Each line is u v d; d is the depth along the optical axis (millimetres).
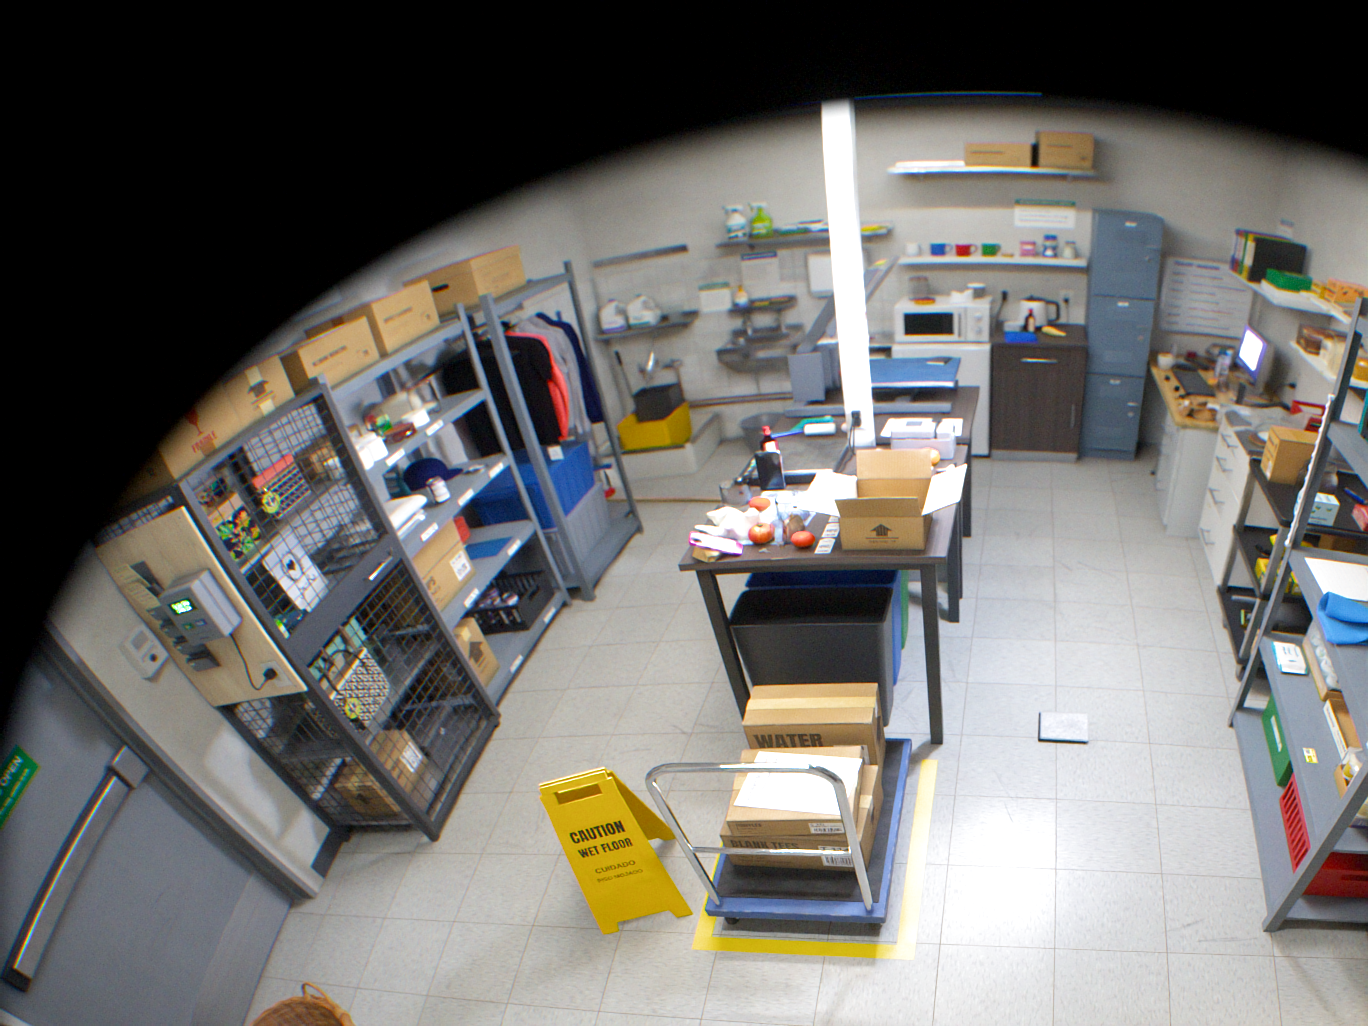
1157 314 3425
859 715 2265
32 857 1248
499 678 2927
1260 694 3006
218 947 2084
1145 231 2614
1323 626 1894
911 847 2602
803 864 2333
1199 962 2391
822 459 2286
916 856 2583
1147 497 3857
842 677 2621
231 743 1961
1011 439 3890
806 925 2451
